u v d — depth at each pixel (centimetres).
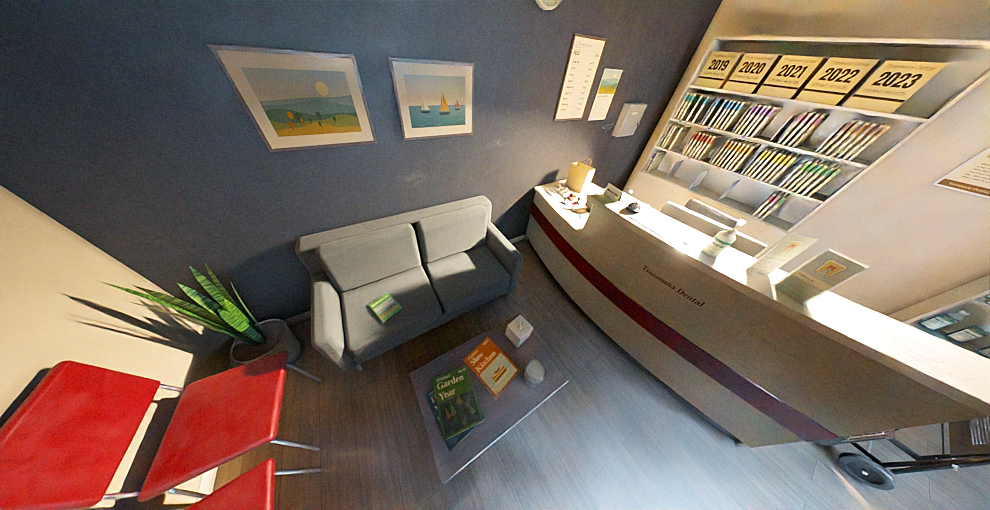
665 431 146.1
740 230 228.7
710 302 117.6
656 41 201.7
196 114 92.8
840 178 188.0
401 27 109.3
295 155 117.4
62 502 66.5
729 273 98.8
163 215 105.3
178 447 90.0
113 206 95.9
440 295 158.8
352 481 118.7
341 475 120.0
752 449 142.7
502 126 171.6
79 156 84.5
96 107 80.3
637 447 138.8
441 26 117.0
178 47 81.7
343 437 131.4
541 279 236.6
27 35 67.6
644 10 175.6
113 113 82.8
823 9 174.0
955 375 70.9
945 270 163.8
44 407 69.3
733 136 233.1
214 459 88.3
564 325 198.1
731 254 109.4
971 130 144.4
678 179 279.4
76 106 78.3
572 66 170.0
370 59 110.4
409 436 134.1
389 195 157.4
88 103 79.1
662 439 142.9
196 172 102.6
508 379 120.3
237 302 147.0
